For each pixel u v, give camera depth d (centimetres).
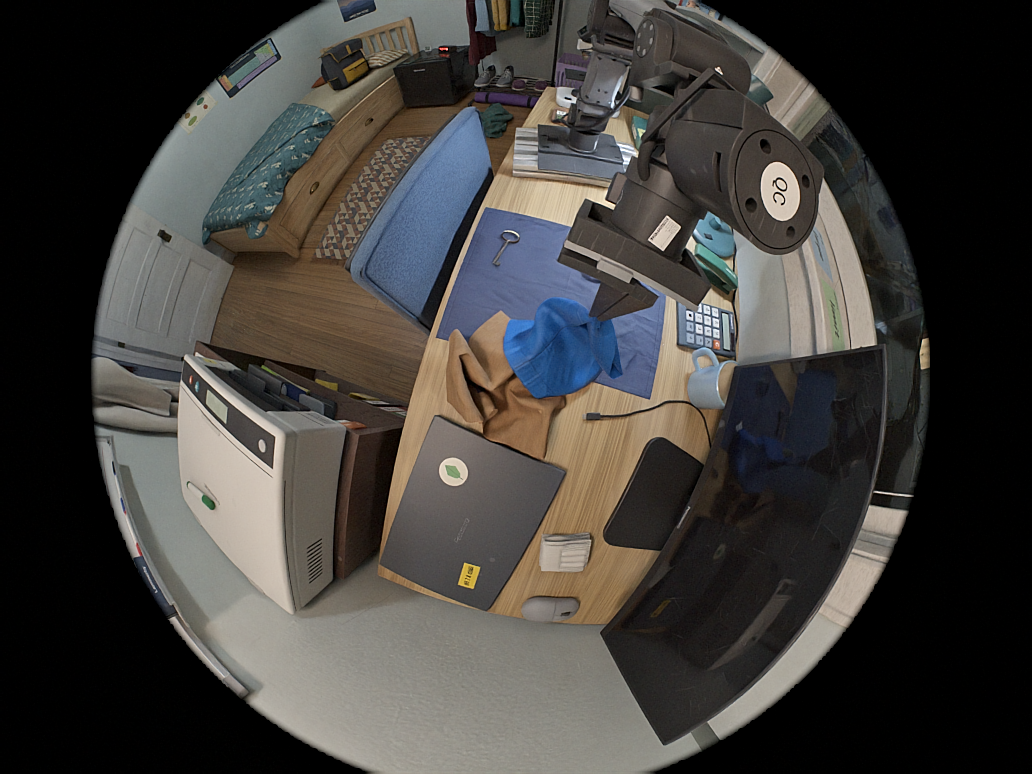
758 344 41.9
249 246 114.3
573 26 63.2
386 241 34.2
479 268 47.9
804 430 18.0
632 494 42.9
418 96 125.7
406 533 41.4
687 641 16.6
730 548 21.3
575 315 31.2
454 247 55.1
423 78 106.1
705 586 21.0
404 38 76.6
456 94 129.2
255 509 22.6
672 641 18.5
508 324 44.4
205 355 41.1
